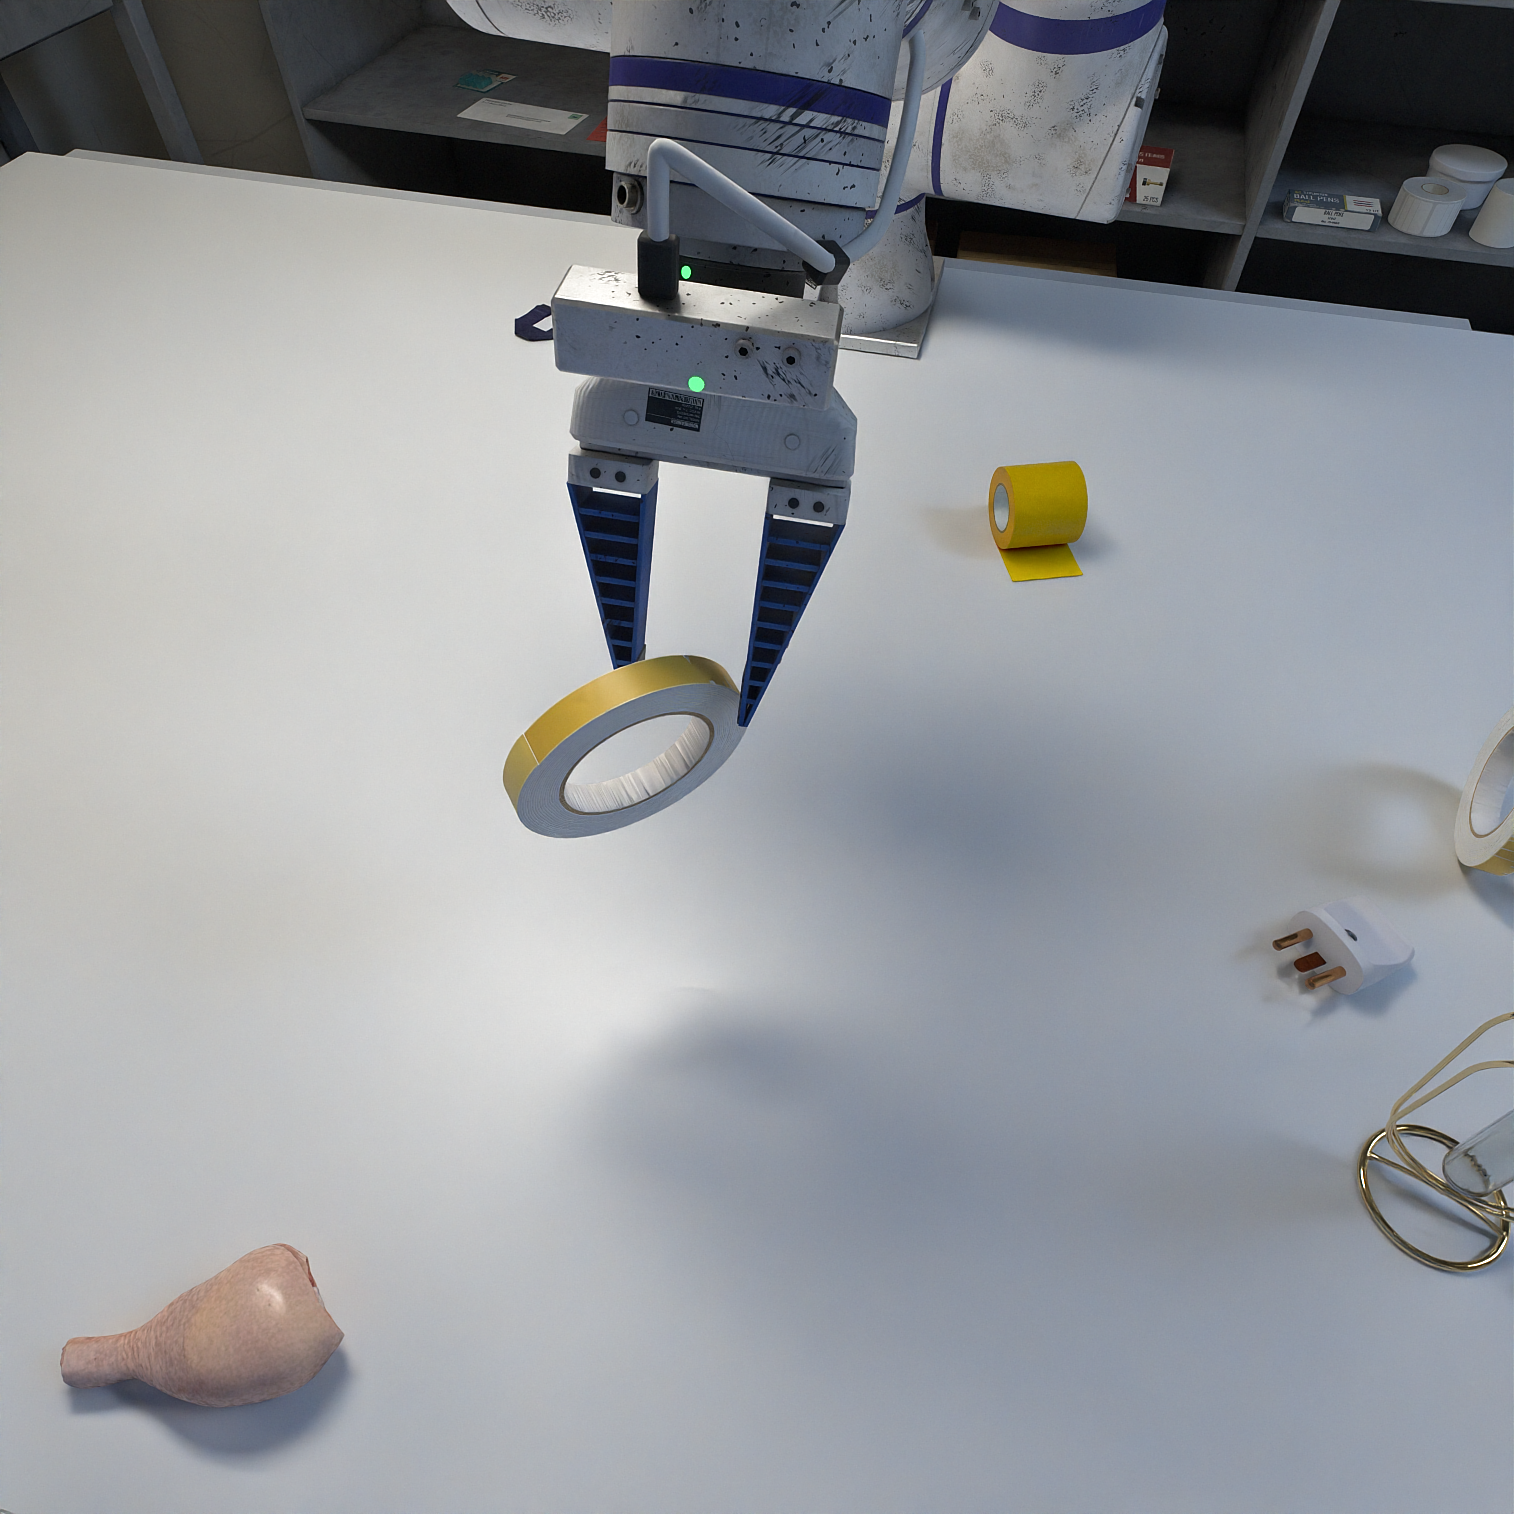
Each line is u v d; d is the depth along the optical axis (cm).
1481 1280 54.5
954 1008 63.9
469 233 128.9
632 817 54.5
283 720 78.4
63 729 77.7
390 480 97.2
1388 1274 54.6
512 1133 59.0
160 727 77.9
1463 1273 54.7
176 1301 50.6
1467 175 178.4
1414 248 176.1
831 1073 61.3
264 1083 60.7
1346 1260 55.0
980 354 111.8
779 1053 62.0
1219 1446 49.8
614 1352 52.1
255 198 134.6
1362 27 198.3
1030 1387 51.3
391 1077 61.0
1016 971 65.5
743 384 33.3
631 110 34.7
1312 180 191.3
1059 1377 51.6
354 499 95.4
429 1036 62.6
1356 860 71.0
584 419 41.3
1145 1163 58.1
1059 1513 48.1
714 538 92.2
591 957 66.0
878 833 72.2
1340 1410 50.8
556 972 65.3
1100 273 206.2
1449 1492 48.8
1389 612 86.5
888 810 73.4
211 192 135.6
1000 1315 53.3
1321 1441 50.0
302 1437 49.8
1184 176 192.2
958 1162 58.1
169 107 209.5
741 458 41.4
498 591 87.6
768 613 46.4
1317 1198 57.0
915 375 109.1
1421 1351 52.4
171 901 68.4
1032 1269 54.6
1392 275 228.2
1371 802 74.1
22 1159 58.0
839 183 35.3
